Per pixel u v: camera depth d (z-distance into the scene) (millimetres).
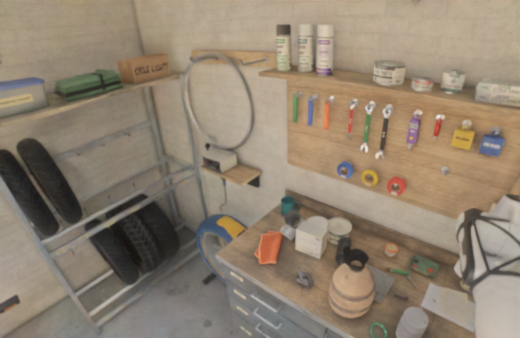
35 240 1431
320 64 1087
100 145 2129
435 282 1191
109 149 2200
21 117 1239
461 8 859
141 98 2288
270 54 1410
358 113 1258
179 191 2774
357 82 1005
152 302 2187
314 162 1543
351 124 1262
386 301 1132
